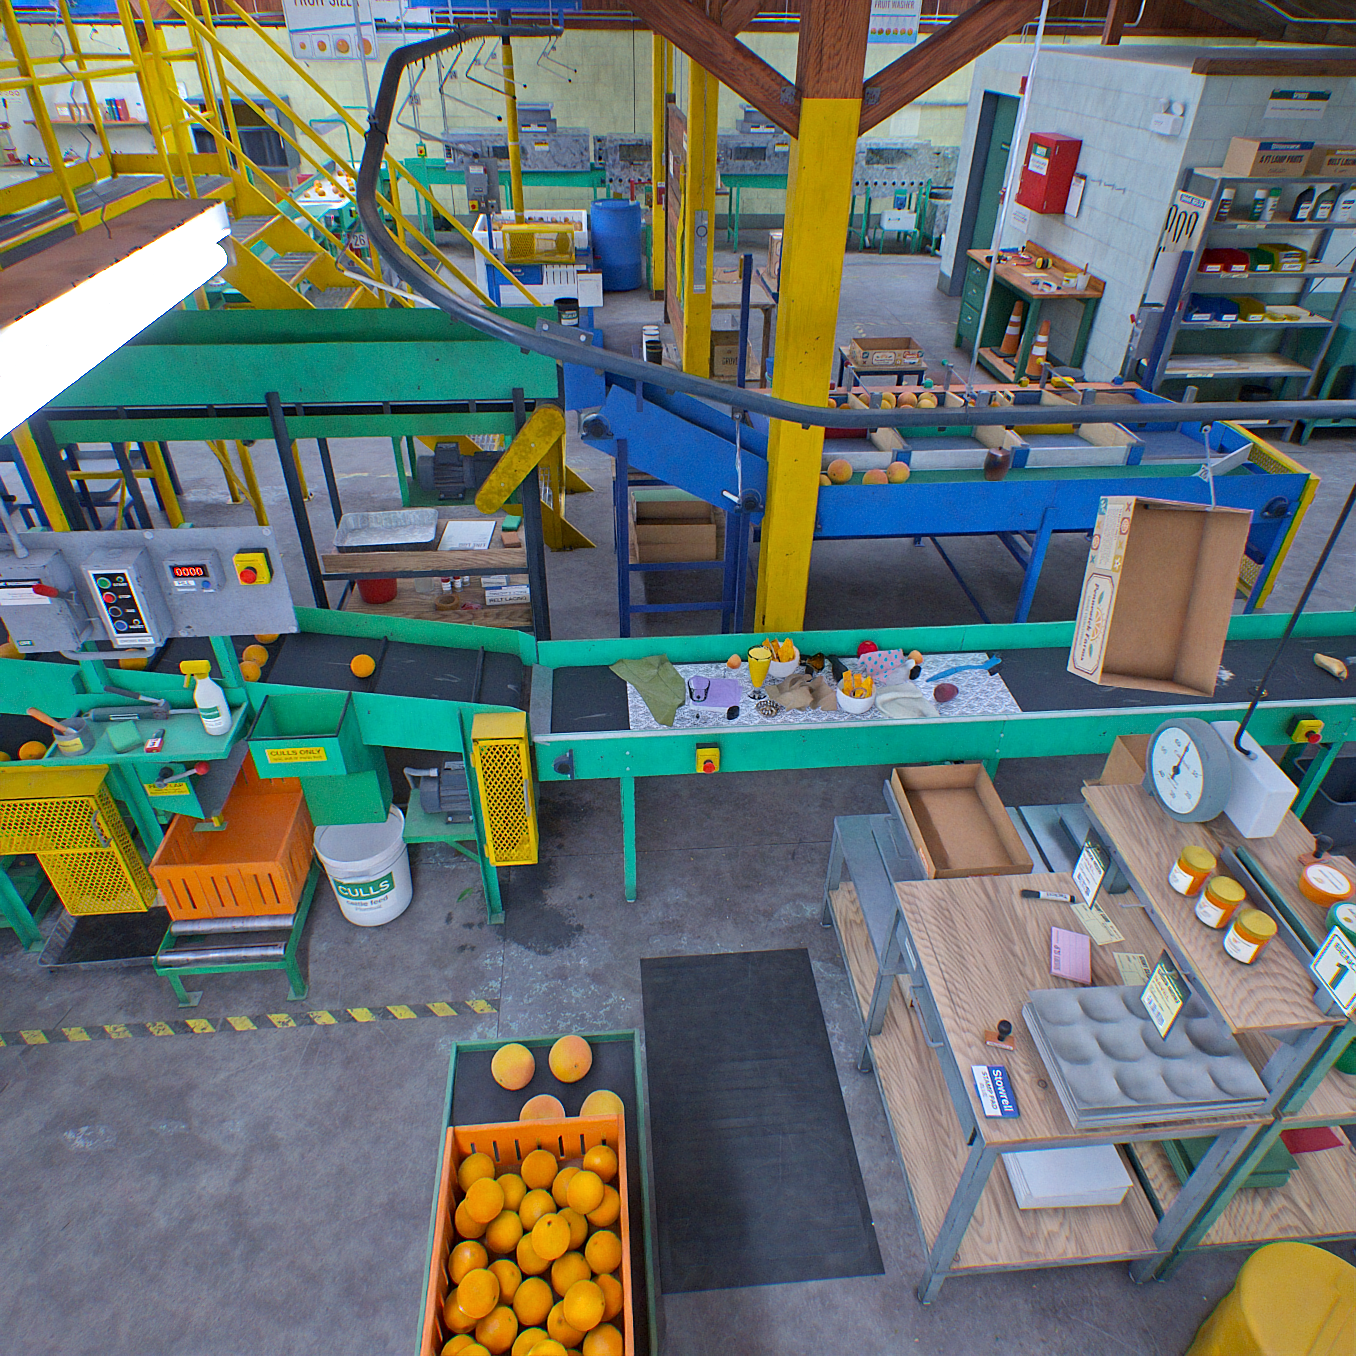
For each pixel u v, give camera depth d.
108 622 2.405
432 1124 2.784
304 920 3.146
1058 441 4.776
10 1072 2.900
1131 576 2.511
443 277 11.084
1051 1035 2.001
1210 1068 1.949
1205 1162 2.133
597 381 3.563
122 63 11.838
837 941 3.343
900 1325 2.377
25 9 11.473
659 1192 2.631
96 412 3.677
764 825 3.807
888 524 4.049
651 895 3.503
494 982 3.186
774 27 12.191
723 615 4.687
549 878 3.564
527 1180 1.881
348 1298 2.410
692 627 4.996
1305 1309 2.072
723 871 3.604
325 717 2.830
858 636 3.394
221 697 2.576
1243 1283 2.117
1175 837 2.128
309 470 6.572
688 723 3.086
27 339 0.927
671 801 3.914
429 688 3.007
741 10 5.816
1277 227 6.270
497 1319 1.661
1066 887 2.461
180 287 1.287
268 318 3.708
